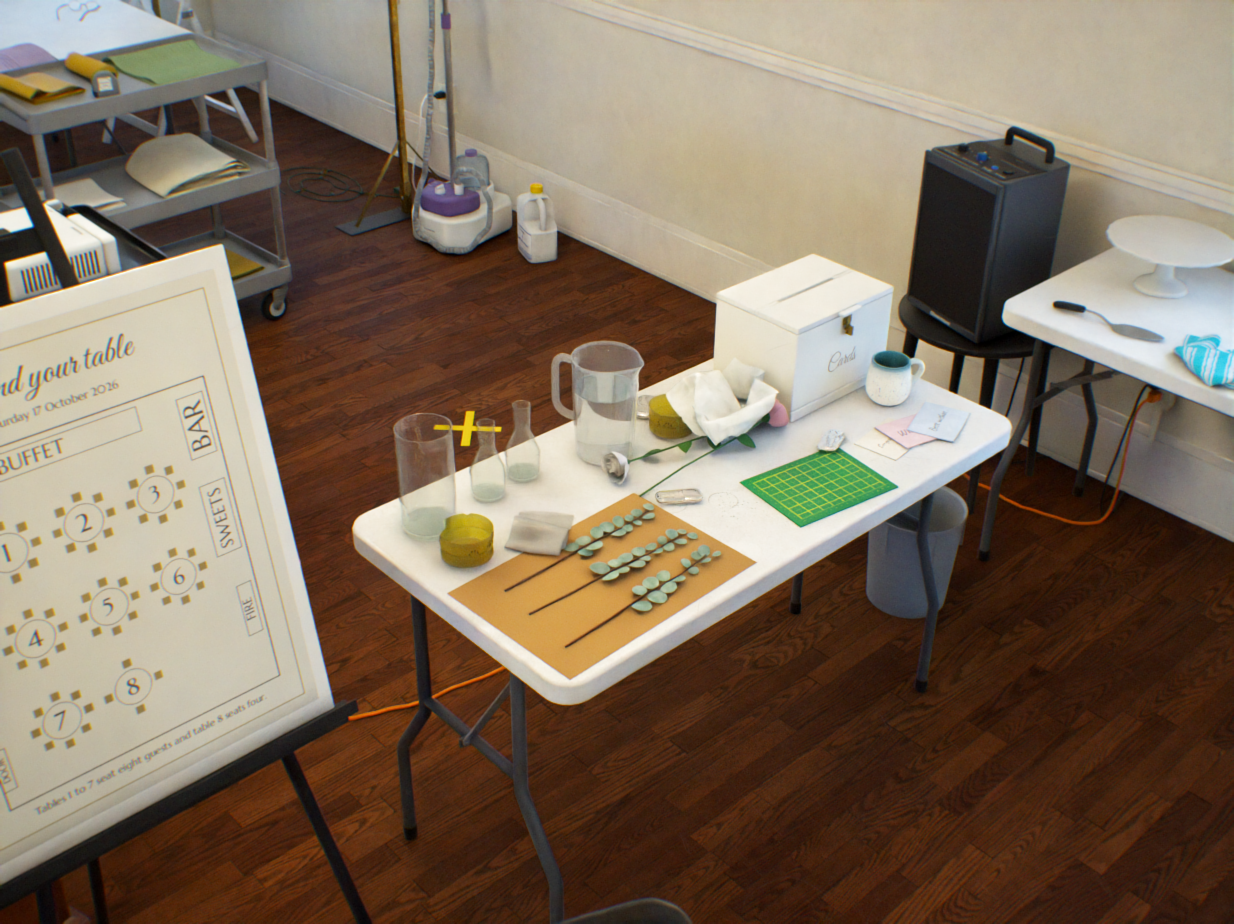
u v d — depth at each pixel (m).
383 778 3.015
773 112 4.532
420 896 2.749
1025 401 3.561
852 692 3.279
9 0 5.465
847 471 2.688
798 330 2.747
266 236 5.448
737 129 4.674
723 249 4.909
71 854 1.726
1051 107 3.796
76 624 1.704
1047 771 3.073
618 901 2.748
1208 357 3.056
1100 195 3.780
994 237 3.505
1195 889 2.803
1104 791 3.026
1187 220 3.467
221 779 1.848
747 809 2.961
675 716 3.198
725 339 2.909
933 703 3.253
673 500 2.578
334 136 6.425
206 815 2.916
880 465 2.715
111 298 1.653
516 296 5.040
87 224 3.093
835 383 2.912
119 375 1.678
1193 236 3.382
